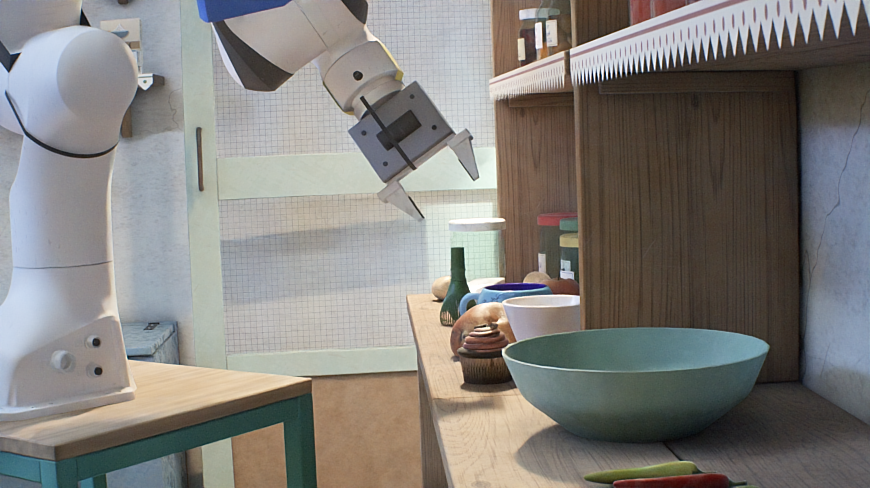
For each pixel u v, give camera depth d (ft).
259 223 11.534
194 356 11.621
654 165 4.739
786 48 3.200
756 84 4.675
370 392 11.107
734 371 3.908
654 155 4.735
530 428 4.297
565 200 7.759
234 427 4.663
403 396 11.143
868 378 4.164
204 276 10.822
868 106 4.060
